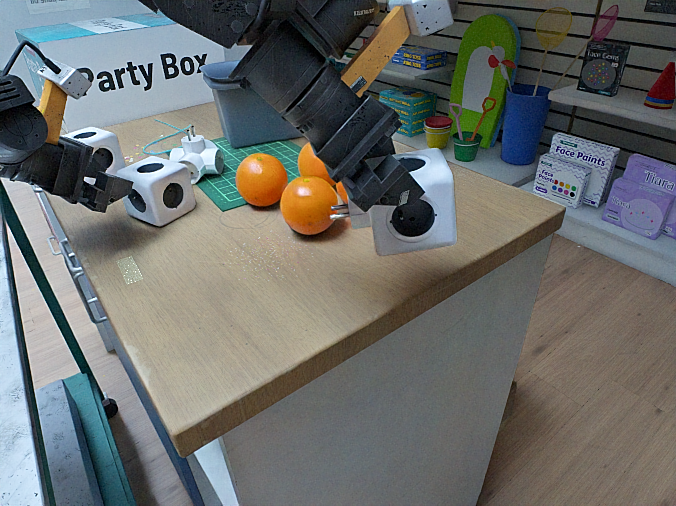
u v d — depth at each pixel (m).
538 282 0.750
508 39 2.519
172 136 0.963
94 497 0.924
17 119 0.455
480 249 0.581
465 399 0.774
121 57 0.994
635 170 2.019
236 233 0.629
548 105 2.421
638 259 1.990
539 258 0.709
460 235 0.610
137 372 0.433
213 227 0.644
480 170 2.565
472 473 1.001
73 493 0.915
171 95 1.099
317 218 0.579
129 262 0.578
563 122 2.542
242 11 0.304
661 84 1.899
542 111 2.419
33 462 0.385
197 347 0.452
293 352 0.443
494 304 0.677
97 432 1.149
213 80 0.793
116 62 0.992
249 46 1.519
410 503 0.833
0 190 0.926
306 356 0.439
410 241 0.409
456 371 0.697
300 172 0.711
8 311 0.552
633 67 2.175
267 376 0.419
